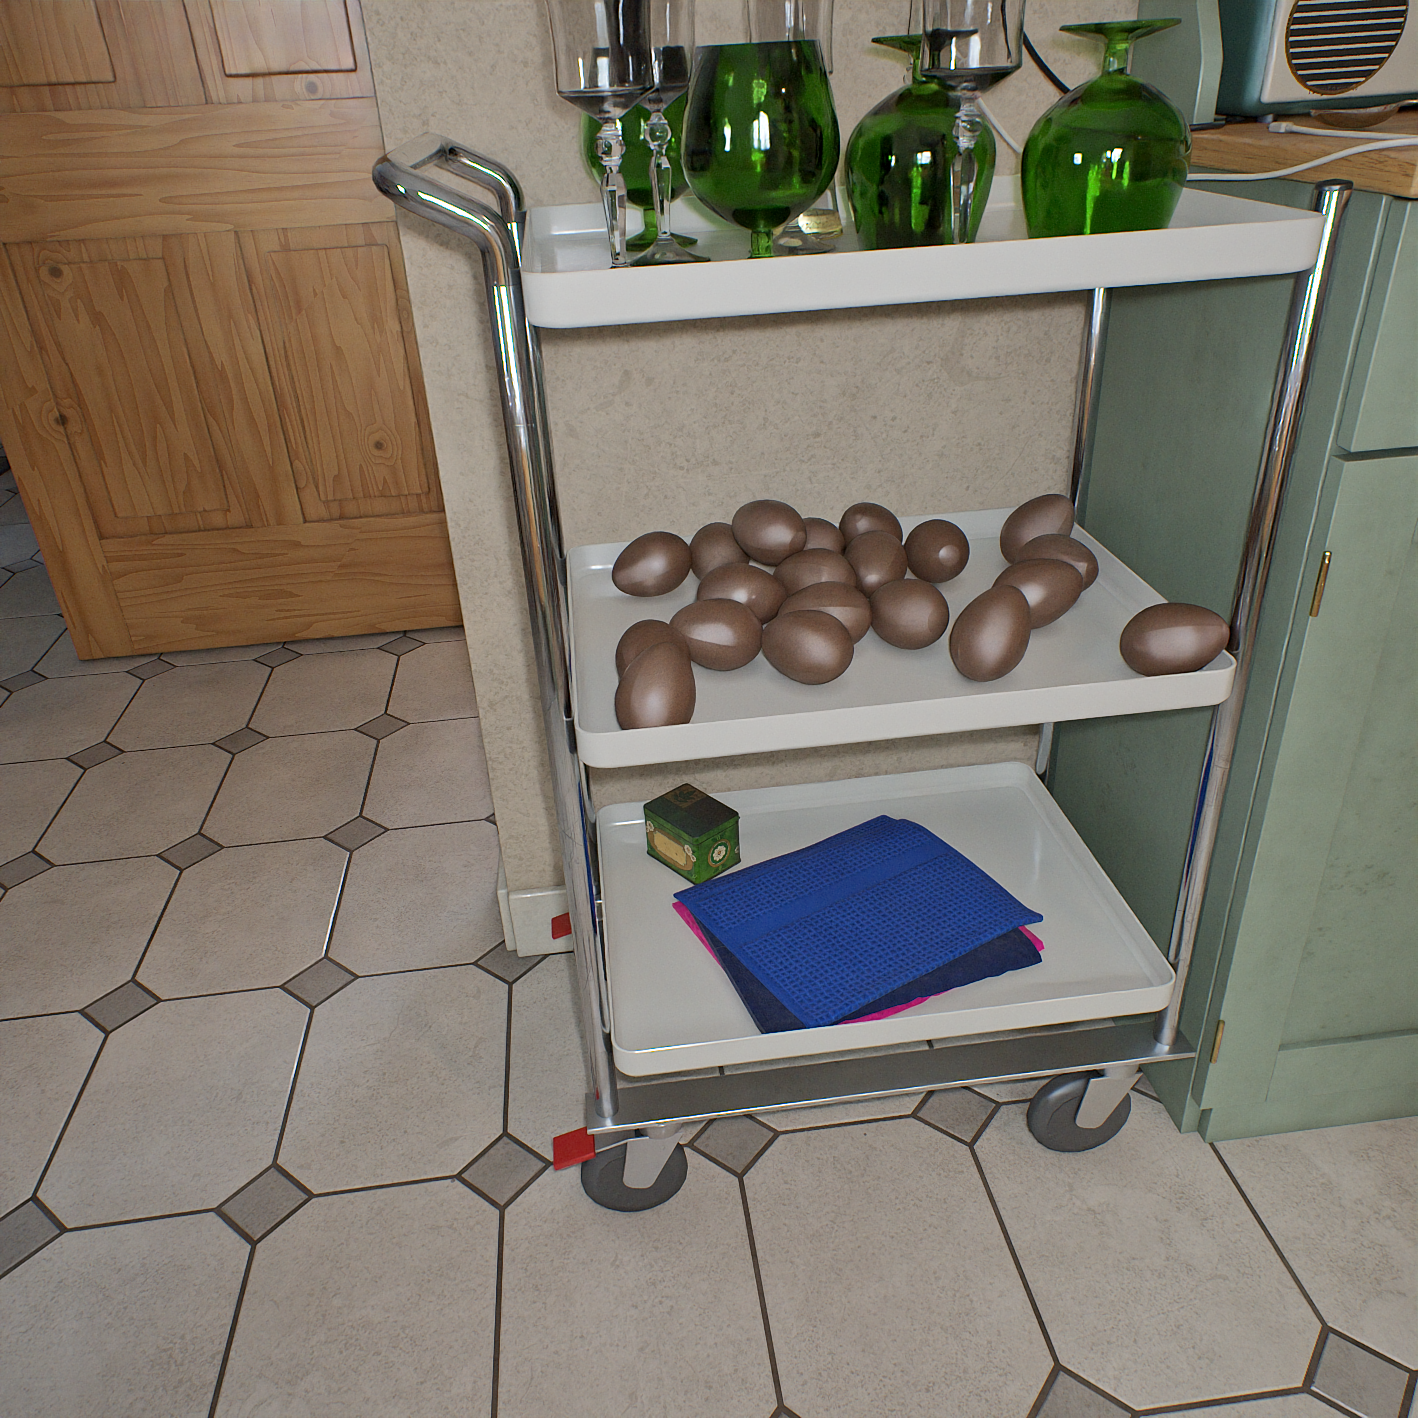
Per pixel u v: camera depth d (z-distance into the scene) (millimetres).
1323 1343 975
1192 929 1017
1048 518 1081
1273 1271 1030
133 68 1796
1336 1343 973
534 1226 1103
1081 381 1107
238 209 1893
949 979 1058
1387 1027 1103
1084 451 1134
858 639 971
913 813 1316
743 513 1069
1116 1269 1038
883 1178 1131
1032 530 1084
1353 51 949
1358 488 819
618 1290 1042
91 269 1913
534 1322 1019
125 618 2196
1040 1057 1079
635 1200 1094
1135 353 1088
